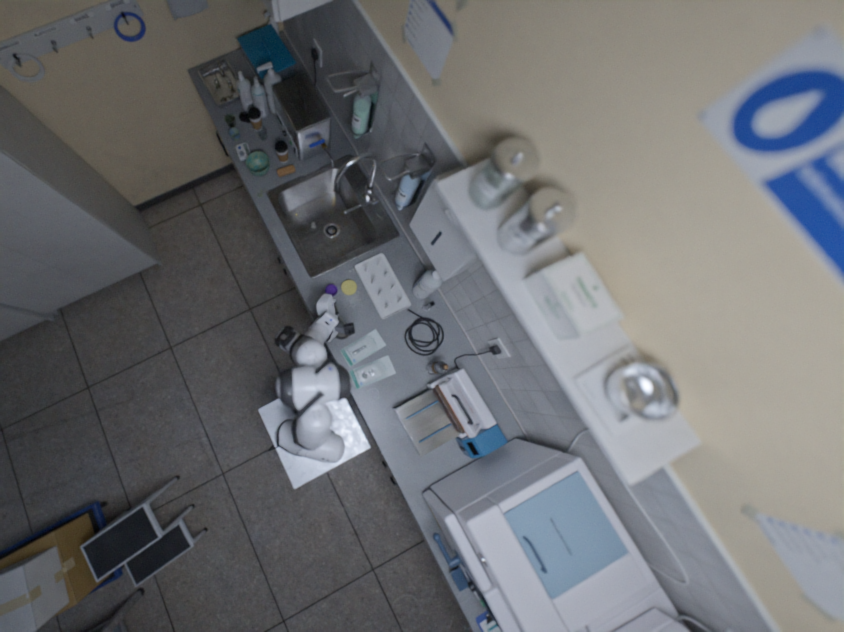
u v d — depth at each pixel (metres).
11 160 1.308
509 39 0.704
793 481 0.596
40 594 1.594
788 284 0.487
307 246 1.787
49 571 1.679
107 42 1.554
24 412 2.323
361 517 2.175
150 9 1.517
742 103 0.447
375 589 2.092
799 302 0.485
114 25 1.474
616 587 0.966
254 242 2.565
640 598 1.007
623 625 0.994
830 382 0.494
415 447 1.362
